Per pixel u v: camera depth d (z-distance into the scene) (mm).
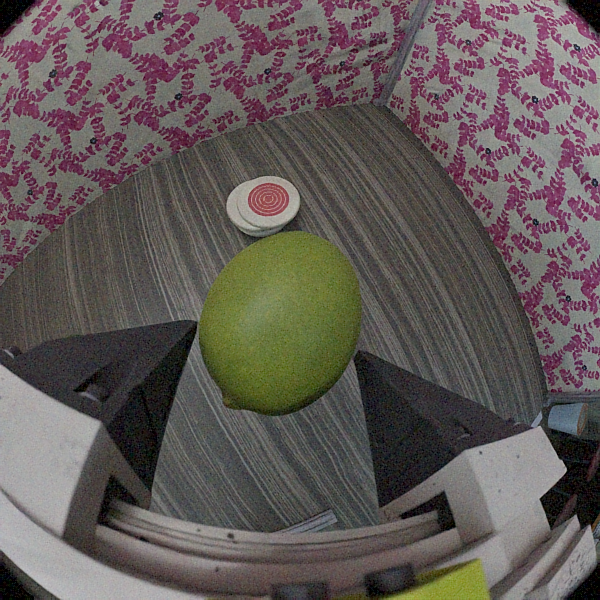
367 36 310
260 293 66
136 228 393
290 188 383
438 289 423
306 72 380
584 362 281
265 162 448
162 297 371
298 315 65
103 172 357
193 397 343
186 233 399
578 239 246
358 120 508
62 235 372
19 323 315
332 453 343
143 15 125
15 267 336
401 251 431
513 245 415
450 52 271
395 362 385
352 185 454
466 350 402
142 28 147
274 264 70
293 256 72
